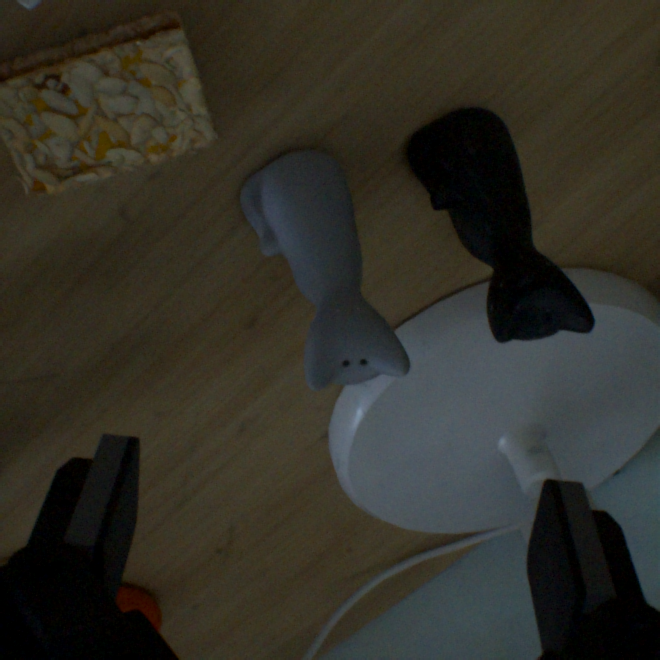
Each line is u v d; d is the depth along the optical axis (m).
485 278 0.566
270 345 0.562
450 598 0.754
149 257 0.503
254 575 0.706
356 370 0.426
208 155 0.471
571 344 0.579
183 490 0.627
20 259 0.485
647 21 0.476
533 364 0.582
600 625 0.178
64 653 0.158
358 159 0.492
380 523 0.698
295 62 0.449
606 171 0.534
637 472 0.691
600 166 0.530
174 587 0.694
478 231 0.462
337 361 0.422
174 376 0.561
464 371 0.573
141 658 0.154
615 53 0.485
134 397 0.564
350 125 0.478
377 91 0.469
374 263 0.539
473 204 0.462
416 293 0.561
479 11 0.453
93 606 0.170
